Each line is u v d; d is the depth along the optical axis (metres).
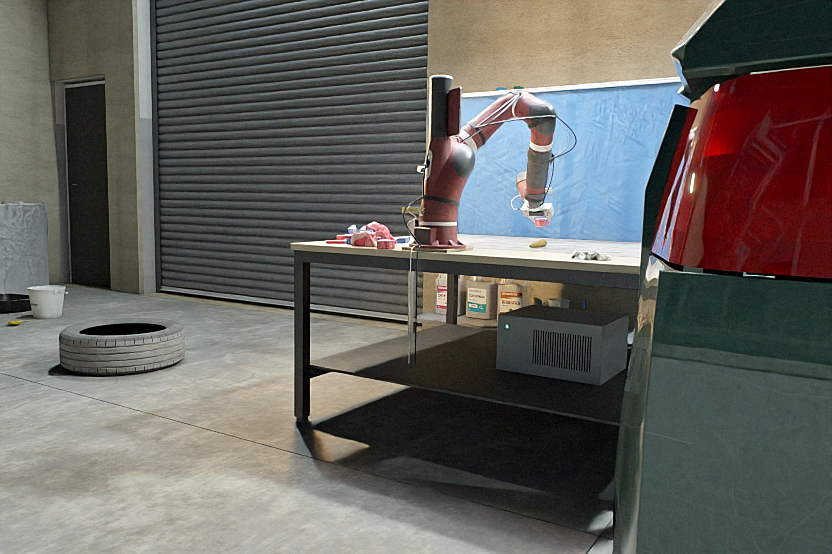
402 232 5.085
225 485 2.198
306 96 5.470
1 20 6.493
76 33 6.632
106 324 3.920
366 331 4.832
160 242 6.521
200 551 1.785
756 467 0.502
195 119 6.138
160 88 6.348
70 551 1.773
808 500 0.481
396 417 2.922
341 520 1.973
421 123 4.923
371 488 2.196
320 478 2.267
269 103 5.665
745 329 0.515
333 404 3.091
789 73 0.530
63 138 7.084
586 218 3.445
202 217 6.200
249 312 5.545
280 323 5.080
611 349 2.683
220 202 6.057
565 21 4.123
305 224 5.564
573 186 3.475
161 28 6.277
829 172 0.550
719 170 0.728
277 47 5.570
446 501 2.111
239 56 5.813
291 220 5.649
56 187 7.058
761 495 0.500
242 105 5.826
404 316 5.133
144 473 2.281
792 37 0.532
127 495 2.111
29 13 6.707
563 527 1.955
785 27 0.537
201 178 6.157
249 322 5.097
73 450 2.475
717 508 0.520
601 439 2.696
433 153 2.452
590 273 2.123
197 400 3.113
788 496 0.489
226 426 2.766
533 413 3.014
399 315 5.156
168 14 6.229
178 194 6.335
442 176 2.441
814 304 0.489
